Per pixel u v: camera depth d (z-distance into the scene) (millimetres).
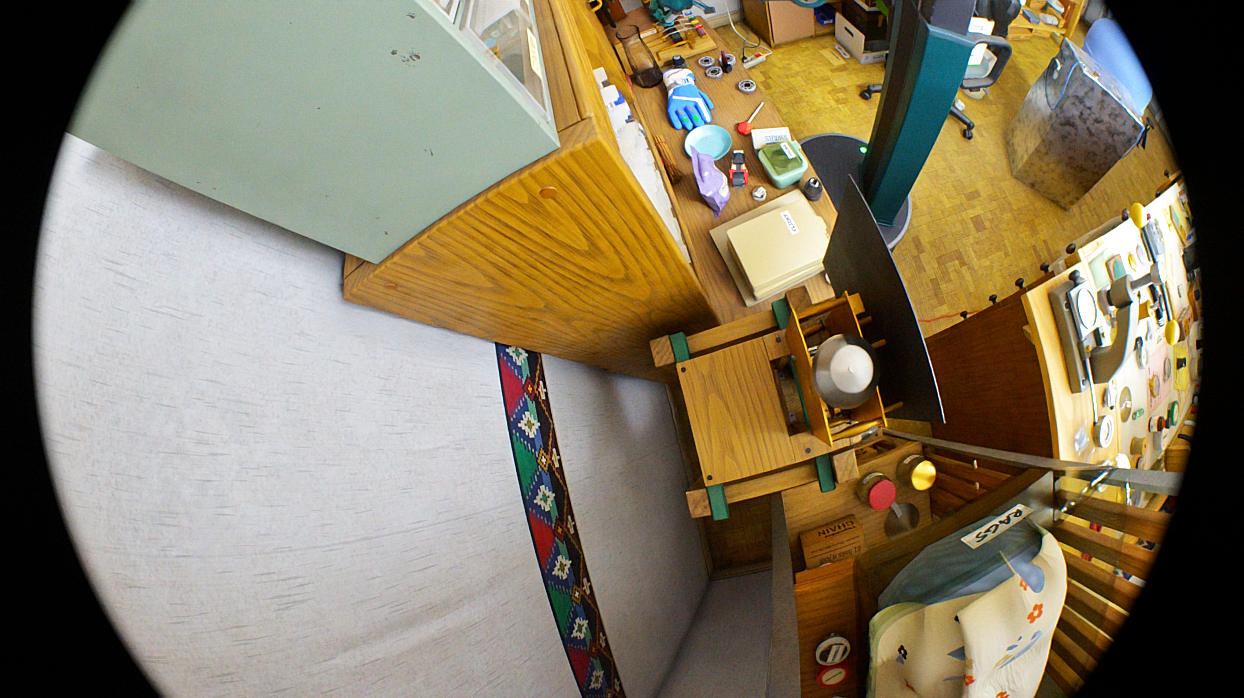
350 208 190
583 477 642
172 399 115
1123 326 118
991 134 1002
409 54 114
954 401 823
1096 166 413
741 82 833
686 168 861
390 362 347
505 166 205
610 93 655
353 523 238
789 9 1277
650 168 684
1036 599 77
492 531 395
